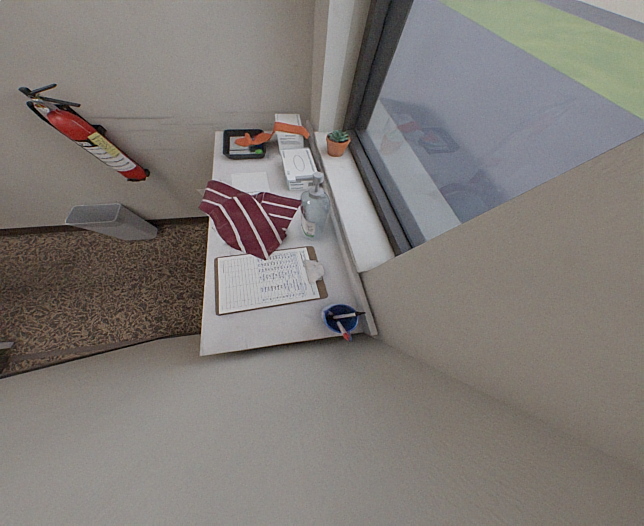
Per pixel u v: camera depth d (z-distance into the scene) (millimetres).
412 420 154
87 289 1255
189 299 1270
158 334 1162
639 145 82
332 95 571
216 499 108
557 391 125
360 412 173
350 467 118
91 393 312
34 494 127
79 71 563
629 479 93
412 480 106
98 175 955
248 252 529
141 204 1232
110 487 125
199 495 112
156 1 456
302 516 94
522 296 136
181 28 503
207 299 467
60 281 1267
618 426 101
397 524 86
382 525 87
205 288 479
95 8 455
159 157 893
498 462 110
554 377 125
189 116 727
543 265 121
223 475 124
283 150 660
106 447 167
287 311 467
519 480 99
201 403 229
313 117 734
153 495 116
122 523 102
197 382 303
